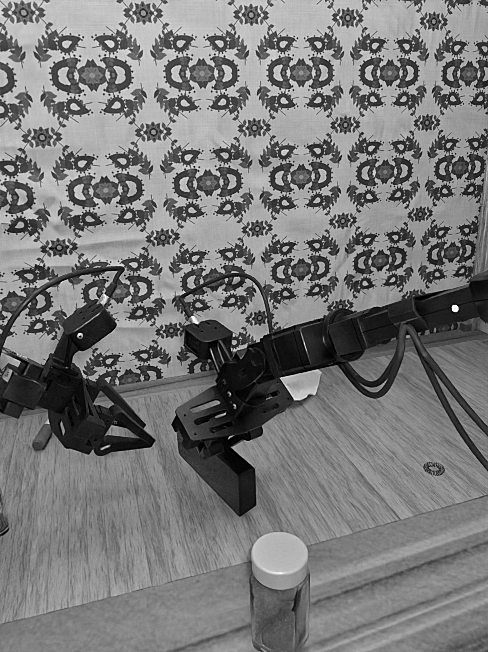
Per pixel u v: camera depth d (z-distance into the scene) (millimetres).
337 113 894
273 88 848
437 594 490
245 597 498
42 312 859
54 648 452
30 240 816
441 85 933
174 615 482
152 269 890
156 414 838
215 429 573
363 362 993
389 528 577
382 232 999
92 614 485
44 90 752
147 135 816
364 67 881
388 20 865
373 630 458
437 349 1036
